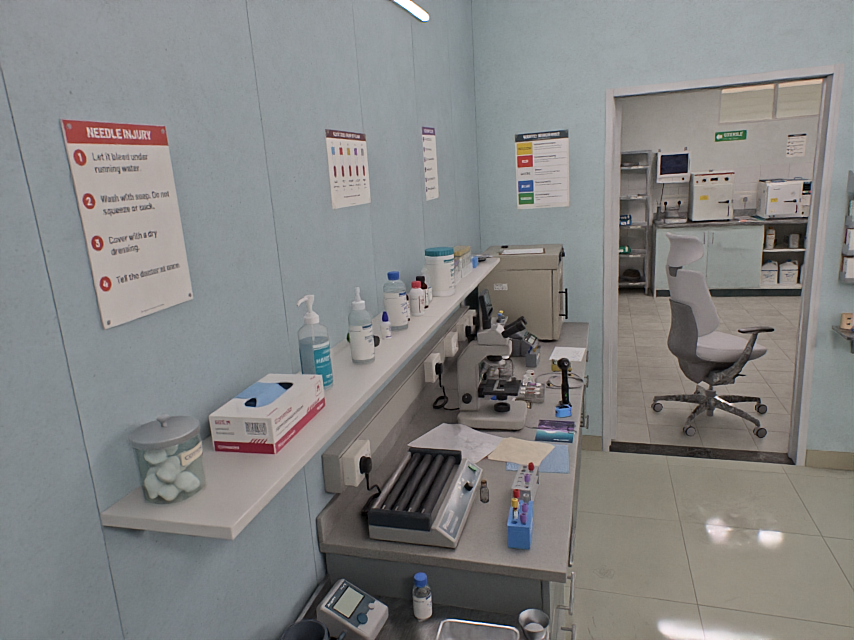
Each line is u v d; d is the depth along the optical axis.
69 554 0.873
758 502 3.208
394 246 2.194
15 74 0.791
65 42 0.862
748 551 2.833
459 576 1.537
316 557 1.615
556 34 3.333
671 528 3.031
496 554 1.522
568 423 2.229
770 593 2.569
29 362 0.809
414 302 1.971
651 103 7.720
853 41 2.996
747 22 3.089
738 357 3.874
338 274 1.732
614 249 3.683
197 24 1.134
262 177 1.346
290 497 1.477
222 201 1.206
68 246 0.865
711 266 7.426
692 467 3.589
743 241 7.265
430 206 2.644
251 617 1.321
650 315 6.901
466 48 3.302
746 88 8.655
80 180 0.879
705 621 2.438
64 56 0.861
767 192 7.143
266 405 1.113
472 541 1.579
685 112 7.644
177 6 1.083
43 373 0.829
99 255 0.911
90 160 0.896
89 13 0.902
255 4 1.319
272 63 1.385
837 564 2.721
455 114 3.074
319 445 1.121
